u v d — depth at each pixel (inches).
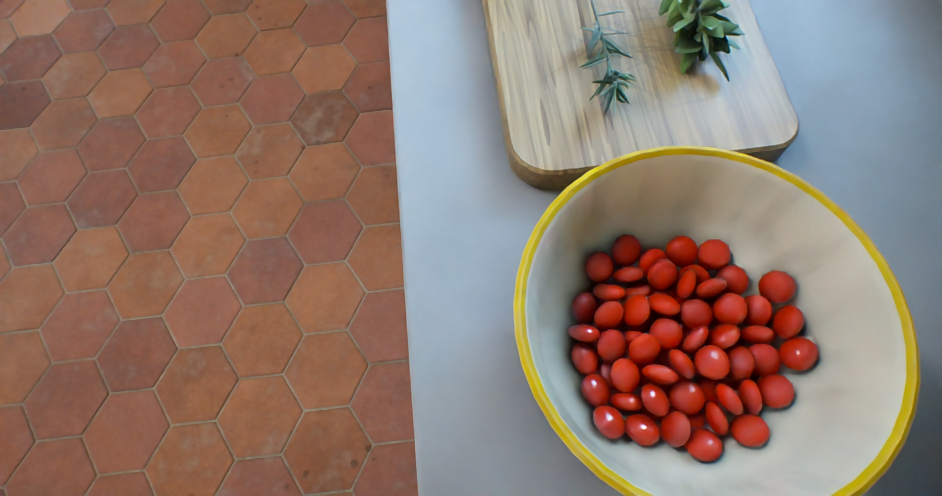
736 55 13.27
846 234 9.37
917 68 13.82
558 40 13.71
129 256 52.23
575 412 9.94
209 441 45.09
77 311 50.15
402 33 15.06
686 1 13.00
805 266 10.28
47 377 47.83
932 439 10.47
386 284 49.80
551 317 10.72
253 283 50.39
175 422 45.83
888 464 7.84
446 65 14.55
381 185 53.84
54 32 64.07
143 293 50.53
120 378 47.52
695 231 11.35
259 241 52.04
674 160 10.13
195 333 48.81
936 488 10.15
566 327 10.90
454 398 11.19
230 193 54.27
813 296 10.26
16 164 56.84
